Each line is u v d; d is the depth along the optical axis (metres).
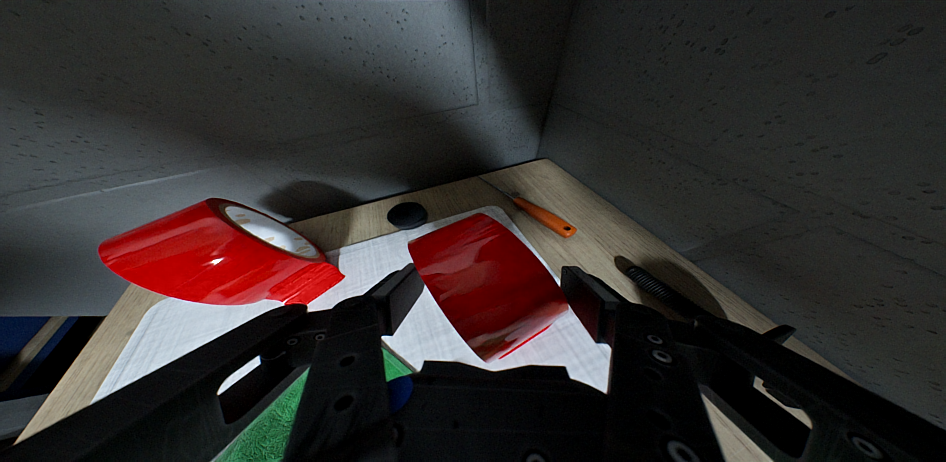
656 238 0.198
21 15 0.098
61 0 0.098
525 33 0.177
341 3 0.128
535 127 0.277
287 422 0.117
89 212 0.183
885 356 0.111
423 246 0.104
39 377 0.841
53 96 0.122
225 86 0.143
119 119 0.139
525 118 0.258
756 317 0.148
